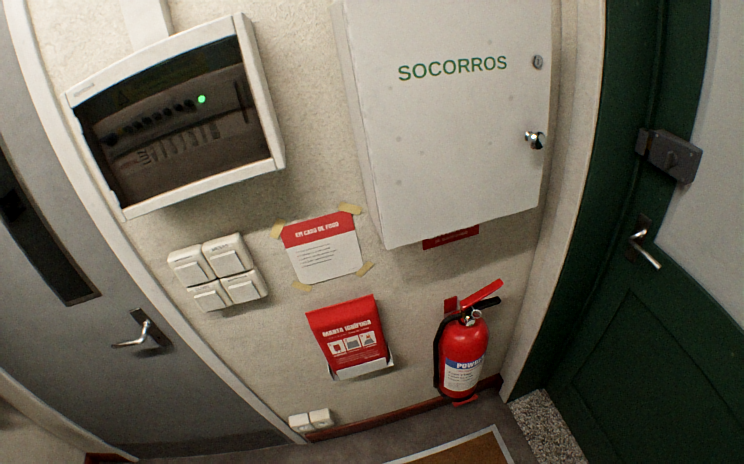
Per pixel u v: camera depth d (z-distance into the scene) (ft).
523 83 1.377
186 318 2.269
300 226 2.050
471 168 1.611
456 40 1.192
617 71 1.427
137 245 1.801
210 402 3.105
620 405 2.641
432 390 4.117
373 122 1.344
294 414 3.635
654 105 1.594
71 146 1.262
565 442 3.560
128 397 2.770
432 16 1.109
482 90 1.361
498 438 3.893
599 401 3.030
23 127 1.094
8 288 1.586
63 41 0.954
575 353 3.409
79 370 2.343
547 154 2.208
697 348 1.605
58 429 2.997
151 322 2.199
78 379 2.420
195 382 2.820
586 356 3.185
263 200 1.885
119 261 1.829
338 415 3.914
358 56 1.156
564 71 1.753
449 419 4.310
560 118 1.980
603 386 2.946
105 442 3.374
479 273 2.813
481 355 2.677
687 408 1.688
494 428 4.031
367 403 3.868
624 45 1.324
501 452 3.711
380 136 1.392
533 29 1.209
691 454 1.537
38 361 2.122
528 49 1.270
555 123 2.055
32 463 2.311
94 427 3.086
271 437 3.990
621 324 2.587
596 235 2.302
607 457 2.783
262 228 1.997
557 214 2.302
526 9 1.142
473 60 1.261
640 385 2.331
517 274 2.993
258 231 2.002
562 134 2.020
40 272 1.629
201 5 1.148
